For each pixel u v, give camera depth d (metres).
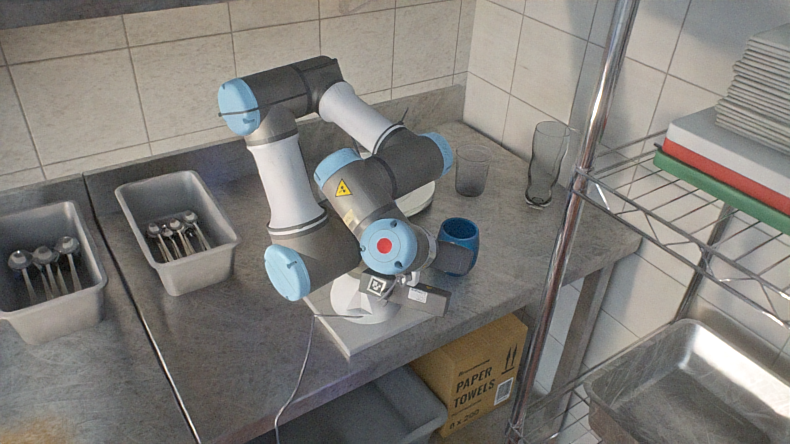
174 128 1.266
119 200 1.146
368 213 0.697
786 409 1.046
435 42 1.541
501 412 1.716
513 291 1.129
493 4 1.500
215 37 1.216
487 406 1.684
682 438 1.058
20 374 0.919
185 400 0.896
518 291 1.130
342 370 0.957
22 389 0.897
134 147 1.239
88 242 1.040
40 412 0.867
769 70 0.670
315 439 1.612
